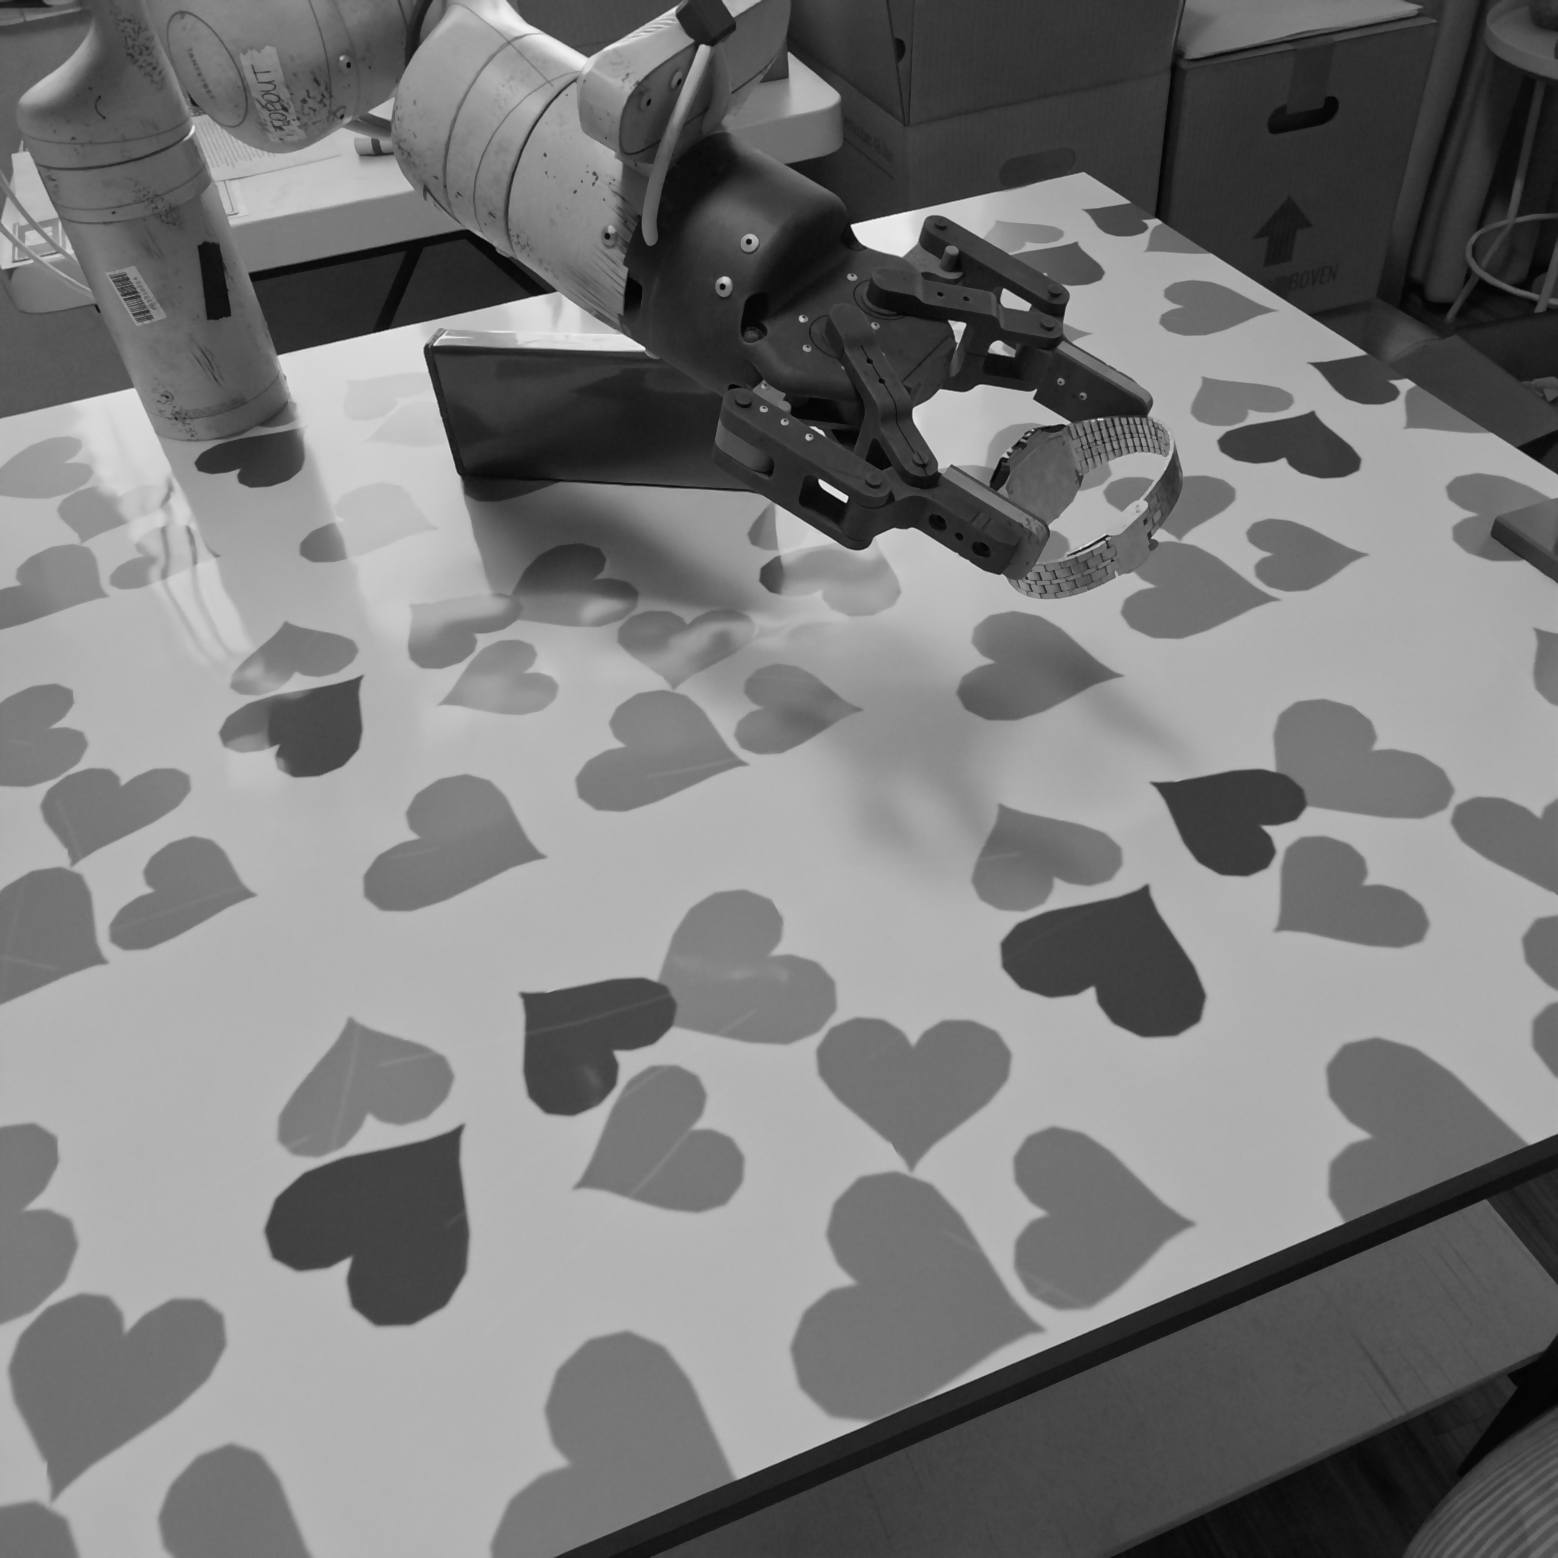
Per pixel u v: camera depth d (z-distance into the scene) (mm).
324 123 480
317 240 1231
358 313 1924
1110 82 1462
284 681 686
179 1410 422
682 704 649
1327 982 505
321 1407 420
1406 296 2465
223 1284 452
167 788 634
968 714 628
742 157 433
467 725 650
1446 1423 1081
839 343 426
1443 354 1842
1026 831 572
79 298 1199
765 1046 504
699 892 561
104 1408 425
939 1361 415
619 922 553
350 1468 406
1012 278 468
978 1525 841
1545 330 1894
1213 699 623
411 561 756
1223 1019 497
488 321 972
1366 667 631
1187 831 565
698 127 426
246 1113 500
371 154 1302
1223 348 861
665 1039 509
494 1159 478
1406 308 2432
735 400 409
